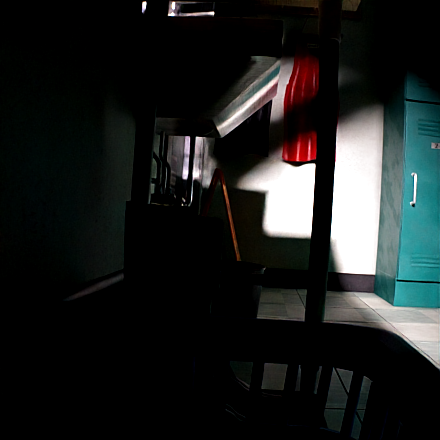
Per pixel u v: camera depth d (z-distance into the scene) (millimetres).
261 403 822
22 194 670
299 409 825
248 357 482
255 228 2711
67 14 757
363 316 1972
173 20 1193
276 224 2703
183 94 1225
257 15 2702
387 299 2359
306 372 1033
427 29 2200
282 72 2695
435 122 2202
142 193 1050
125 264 687
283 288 2676
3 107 592
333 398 1015
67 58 783
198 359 683
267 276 1044
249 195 2712
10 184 632
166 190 1466
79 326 493
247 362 1262
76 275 910
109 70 1012
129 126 1211
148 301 670
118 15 1028
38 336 469
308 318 1033
